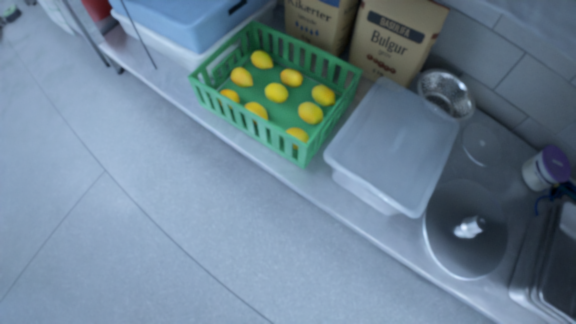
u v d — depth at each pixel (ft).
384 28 2.340
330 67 2.660
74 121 3.641
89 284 2.634
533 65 2.131
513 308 1.909
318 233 2.983
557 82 2.047
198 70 2.465
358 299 2.660
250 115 2.248
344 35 2.840
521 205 2.353
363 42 2.620
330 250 2.900
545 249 1.745
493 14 2.081
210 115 2.801
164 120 3.625
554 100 2.190
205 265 2.812
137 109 3.715
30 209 2.998
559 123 2.304
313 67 3.093
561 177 2.076
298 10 2.764
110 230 2.939
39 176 3.224
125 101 3.785
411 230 2.284
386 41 2.447
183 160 3.361
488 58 2.451
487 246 2.138
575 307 1.648
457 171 2.532
